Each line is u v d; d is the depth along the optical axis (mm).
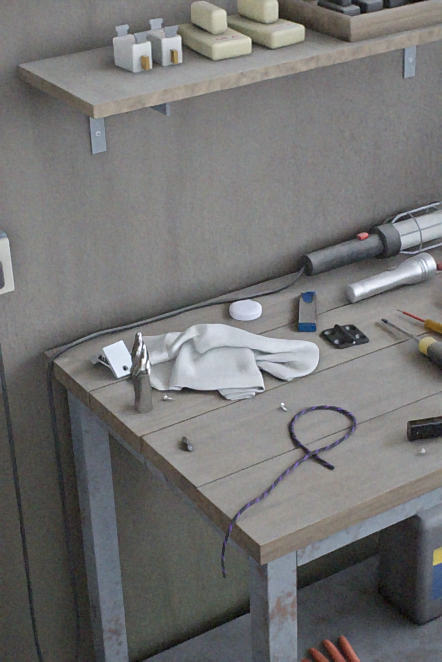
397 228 2245
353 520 1647
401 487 1674
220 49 1793
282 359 1945
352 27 1845
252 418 1828
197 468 1723
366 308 2112
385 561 2451
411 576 2389
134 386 1835
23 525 2077
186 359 1943
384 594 2488
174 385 1891
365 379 1912
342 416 1825
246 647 2393
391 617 2452
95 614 2238
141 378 1823
